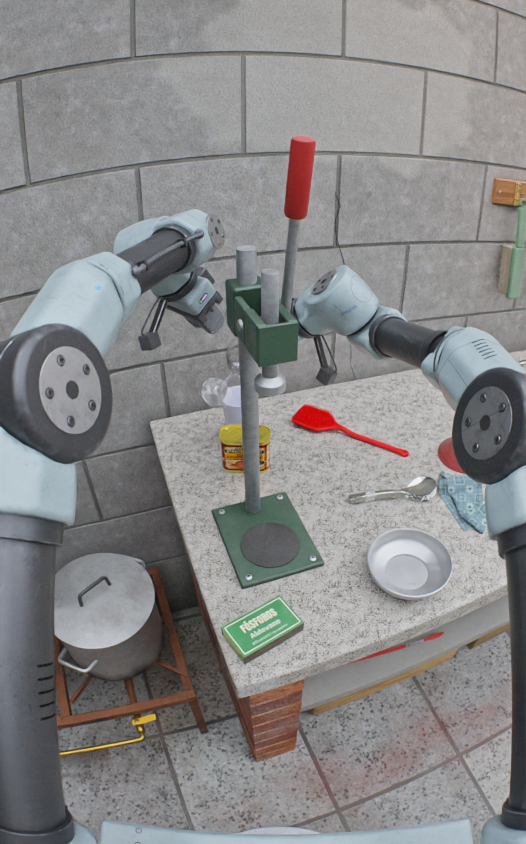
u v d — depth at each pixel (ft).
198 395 3.970
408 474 3.484
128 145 2.668
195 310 2.446
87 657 3.548
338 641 2.488
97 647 3.404
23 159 2.473
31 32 1.974
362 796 3.863
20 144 2.398
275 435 3.813
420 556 2.880
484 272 4.205
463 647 5.123
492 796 3.712
